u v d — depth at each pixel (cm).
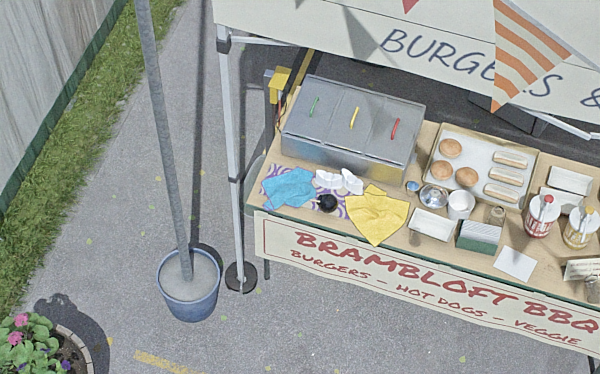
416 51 318.9
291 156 450.4
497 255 425.2
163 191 536.5
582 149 548.7
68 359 449.0
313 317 496.5
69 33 542.3
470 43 306.9
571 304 415.9
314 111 445.2
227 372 481.4
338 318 496.1
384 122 441.7
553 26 303.3
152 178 541.0
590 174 446.7
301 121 442.4
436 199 431.8
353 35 322.4
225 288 505.4
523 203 438.4
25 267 512.7
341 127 440.5
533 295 420.1
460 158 451.3
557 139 552.4
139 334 492.4
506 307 435.9
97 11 567.6
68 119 562.6
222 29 343.9
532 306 428.2
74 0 537.0
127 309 499.6
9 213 530.0
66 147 552.4
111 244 519.5
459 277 428.7
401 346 487.7
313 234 440.9
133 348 488.4
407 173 447.8
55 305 501.1
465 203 436.1
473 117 560.8
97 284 507.2
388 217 435.3
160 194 535.5
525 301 426.6
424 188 437.0
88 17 560.7
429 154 453.1
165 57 586.0
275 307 499.6
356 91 451.0
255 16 330.7
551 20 303.9
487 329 492.0
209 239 520.6
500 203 438.5
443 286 439.5
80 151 550.9
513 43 187.9
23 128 522.1
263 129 557.6
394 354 485.6
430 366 482.0
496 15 186.9
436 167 444.1
